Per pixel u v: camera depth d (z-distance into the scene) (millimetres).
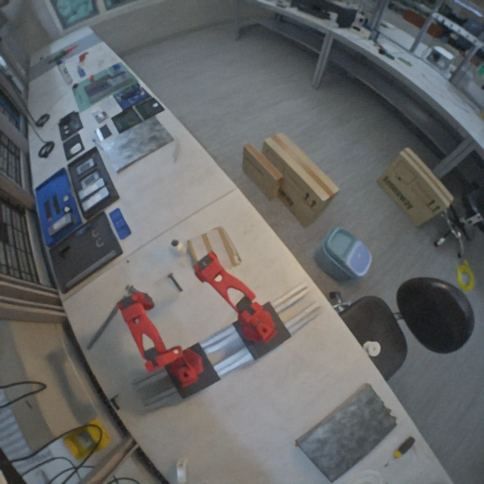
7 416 558
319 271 1667
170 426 628
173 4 2484
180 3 2522
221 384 689
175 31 2957
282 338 703
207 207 915
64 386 573
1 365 453
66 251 838
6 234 700
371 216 1838
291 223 1800
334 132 2184
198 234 874
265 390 683
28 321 596
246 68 2605
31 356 518
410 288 828
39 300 684
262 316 713
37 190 944
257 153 1655
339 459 544
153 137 1029
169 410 650
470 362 1345
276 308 744
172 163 993
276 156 1532
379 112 2382
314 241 1750
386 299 1587
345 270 1423
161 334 744
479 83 2355
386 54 1525
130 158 984
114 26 2318
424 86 1414
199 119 2207
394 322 1016
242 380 695
